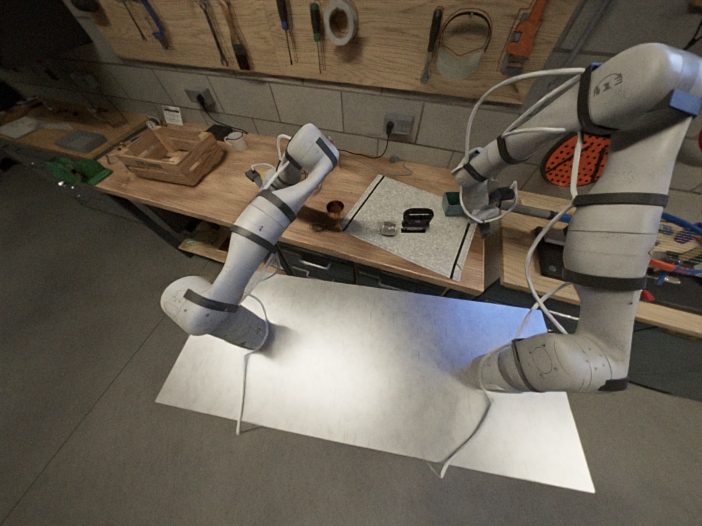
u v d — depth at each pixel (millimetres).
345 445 1238
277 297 739
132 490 1146
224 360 635
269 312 711
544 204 1059
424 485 1144
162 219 1808
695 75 251
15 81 1705
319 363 627
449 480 1153
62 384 1420
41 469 1192
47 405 1357
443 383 595
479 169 536
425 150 1129
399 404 571
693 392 1159
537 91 809
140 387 1407
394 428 544
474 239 909
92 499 1127
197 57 1085
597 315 341
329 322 690
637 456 1187
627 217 286
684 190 908
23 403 1363
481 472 1167
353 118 1112
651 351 967
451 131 1016
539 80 783
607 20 632
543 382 369
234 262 413
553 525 1057
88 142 1365
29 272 1893
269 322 693
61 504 1117
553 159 907
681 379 1086
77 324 1637
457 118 965
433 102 944
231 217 998
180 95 1327
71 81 1515
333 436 537
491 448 520
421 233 925
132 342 1561
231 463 1202
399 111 1017
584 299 351
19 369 1471
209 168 1162
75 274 1875
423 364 621
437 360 626
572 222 341
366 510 1098
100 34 1163
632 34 637
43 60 1437
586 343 345
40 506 1113
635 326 859
